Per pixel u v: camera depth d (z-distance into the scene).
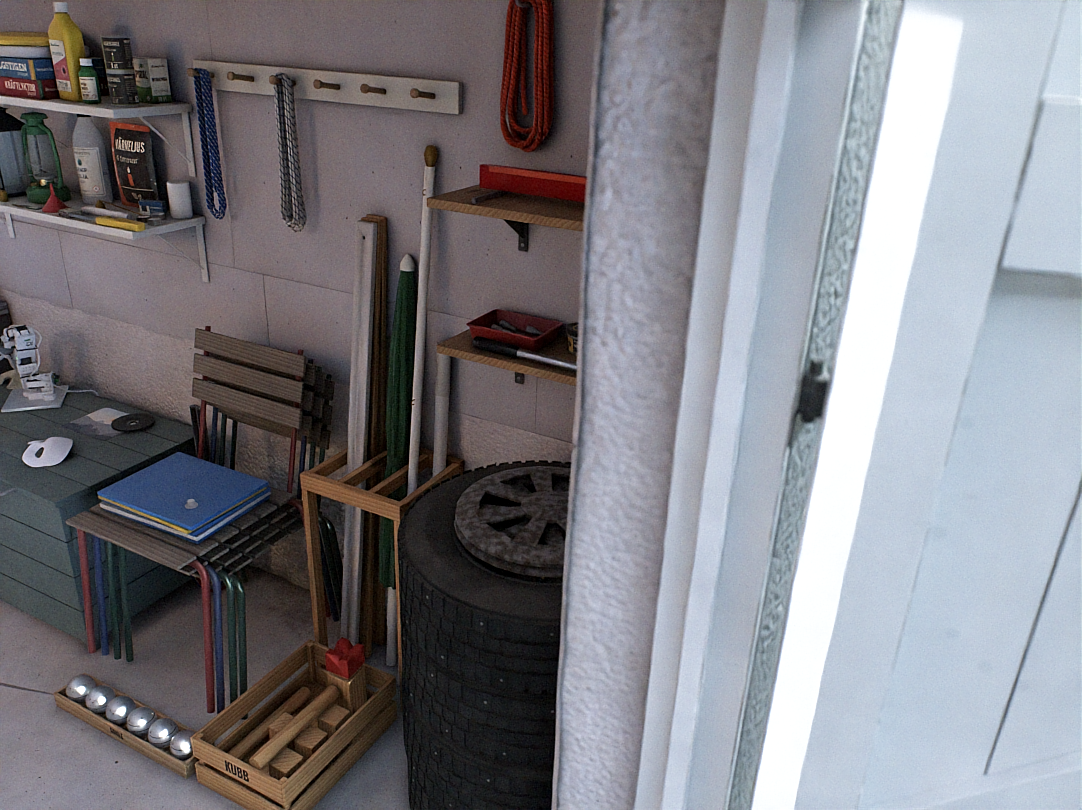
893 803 0.942
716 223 0.817
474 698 1.709
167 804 2.102
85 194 2.574
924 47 0.651
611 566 1.052
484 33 1.910
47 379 2.858
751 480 0.894
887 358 0.747
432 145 2.051
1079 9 0.633
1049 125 0.646
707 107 0.811
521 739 1.717
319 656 2.436
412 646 1.809
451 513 1.907
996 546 0.805
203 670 2.526
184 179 2.499
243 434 2.779
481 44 1.922
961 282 0.705
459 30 1.935
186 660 2.561
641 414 0.958
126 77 2.221
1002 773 0.890
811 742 0.924
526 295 2.094
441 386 2.256
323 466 2.311
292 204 2.340
